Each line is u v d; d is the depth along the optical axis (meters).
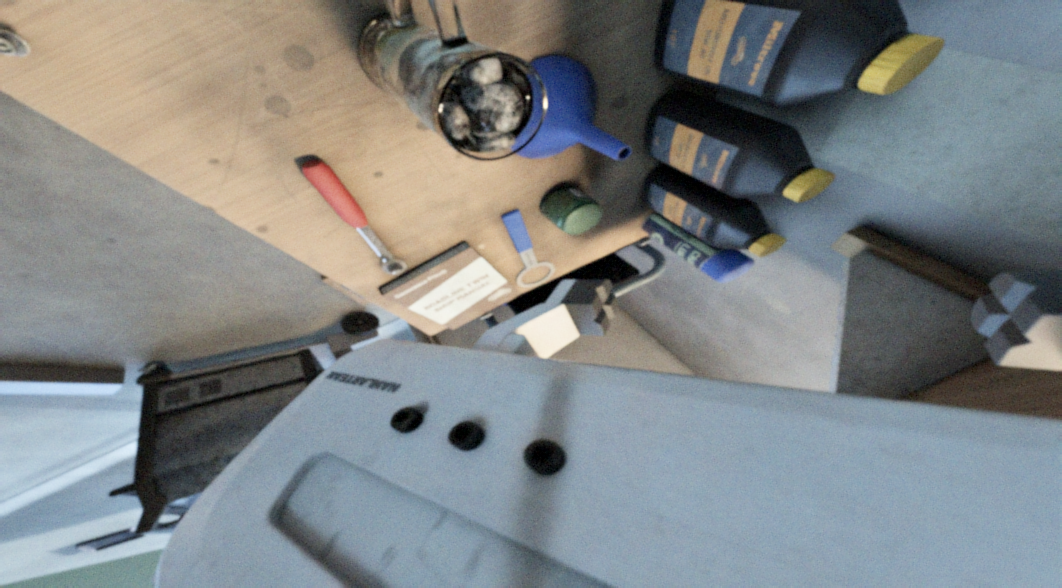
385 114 0.323
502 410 0.065
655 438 0.051
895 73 0.240
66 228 1.000
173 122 0.268
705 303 0.897
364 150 0.344
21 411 1.529
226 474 0.076
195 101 0.263
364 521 0.058
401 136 0.346
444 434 0.065
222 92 0.265
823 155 0.407
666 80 0.412
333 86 0.289
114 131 0.260
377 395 0.081
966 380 0.286
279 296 1.544
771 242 0.452
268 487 0.068
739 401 0.051
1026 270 0.328
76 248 1.055
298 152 0.322
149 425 1.389
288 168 0.330
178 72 0.246
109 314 1.291
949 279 0.365
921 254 0.386
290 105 0.288
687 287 0.919
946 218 0.351
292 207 0.365
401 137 0.347
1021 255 0.323
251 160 0.312
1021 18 0.239
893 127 0.336
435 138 0.362
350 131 0.324
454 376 0.078
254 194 0.339
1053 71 0.243
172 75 0.246
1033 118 0.263
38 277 1.084
